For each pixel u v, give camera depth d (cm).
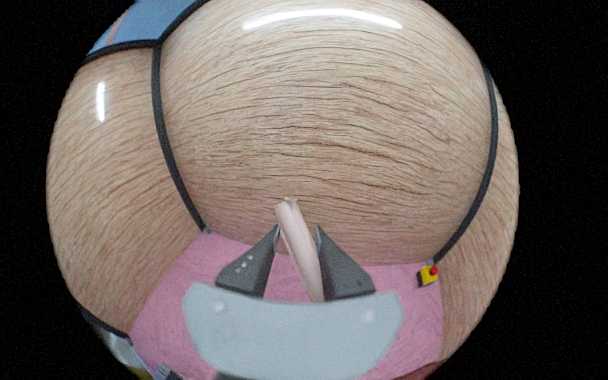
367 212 23.6
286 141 21.6
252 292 5.3
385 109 13.1
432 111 8.6
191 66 16.2
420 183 15.8
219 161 28.9
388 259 29.2
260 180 28.0
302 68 13.9
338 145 19.1
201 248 45.3
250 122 21.5
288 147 22.1
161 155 31.7
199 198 42.0
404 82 9.0
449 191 12.3
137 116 18.3
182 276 32.3
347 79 12.9
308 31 9.5
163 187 34.2
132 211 21.7
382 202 21.2
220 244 47.9
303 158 22.3
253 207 33.7
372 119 14.8
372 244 27.9
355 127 16.6
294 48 12.1
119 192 16.9
